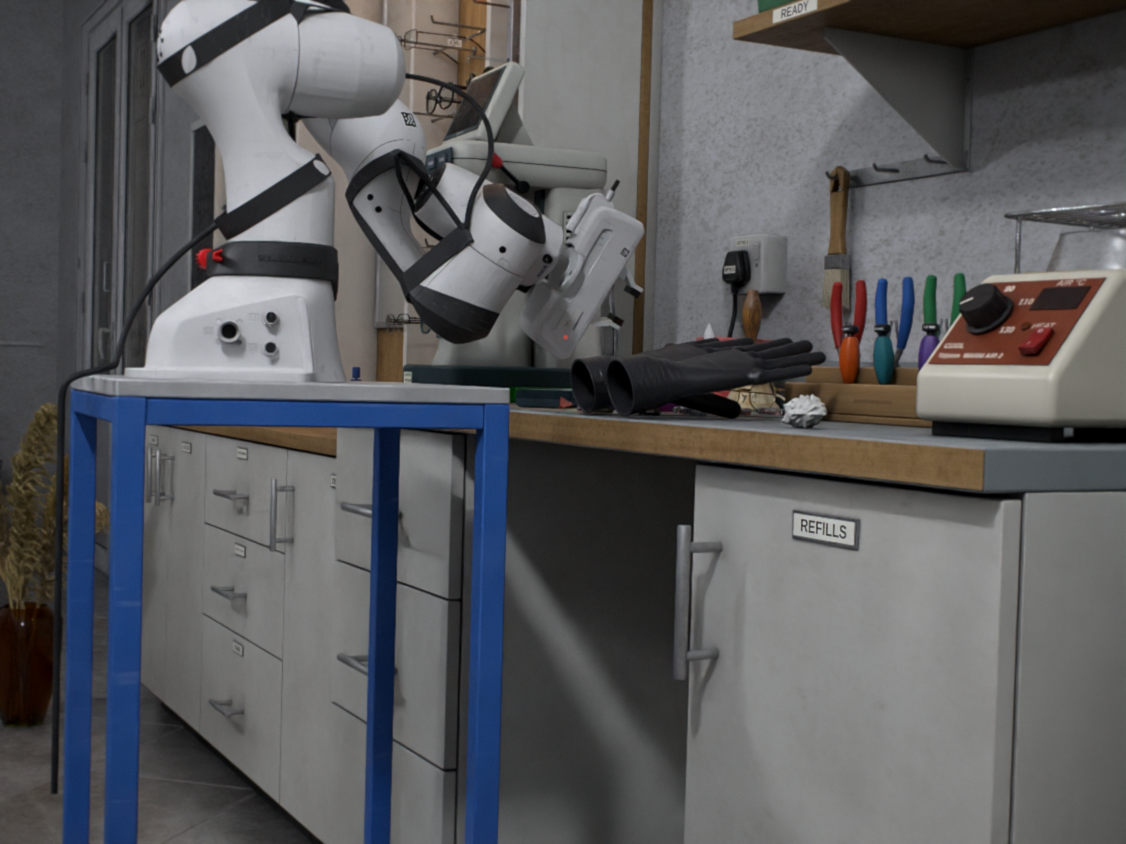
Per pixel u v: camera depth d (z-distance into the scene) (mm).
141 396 1368
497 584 1511
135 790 1379
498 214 1742
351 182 1867
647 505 2044
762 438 1280
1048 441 1154
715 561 1380
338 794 2274
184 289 5469
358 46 1574
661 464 2052
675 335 2511
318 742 2731
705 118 2437
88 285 7014
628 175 2537
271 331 1535
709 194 2424
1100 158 1713
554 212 2180
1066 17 1724
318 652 2737
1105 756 1113
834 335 1687
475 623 1516
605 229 1919
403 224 1872
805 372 1515
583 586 2005
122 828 1376
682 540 1351
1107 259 1229
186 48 1509
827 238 2153
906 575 1149
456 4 3208
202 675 3457
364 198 1854
